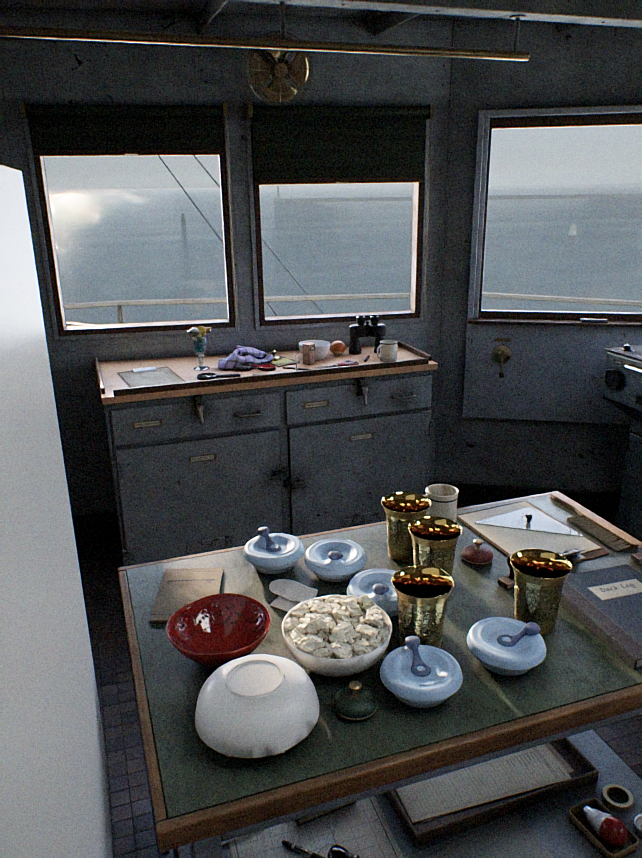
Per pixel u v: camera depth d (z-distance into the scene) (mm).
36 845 402
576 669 1264
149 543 3053
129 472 2926
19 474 531
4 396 501
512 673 1235
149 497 2988
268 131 3175
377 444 3278
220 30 3033
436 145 3362
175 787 1028
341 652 1199
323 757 1078
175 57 3033
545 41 3157
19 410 582
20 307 699
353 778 1048
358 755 1081
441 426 3836
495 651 1232
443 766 1104
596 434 3687
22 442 575
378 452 3293
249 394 3013
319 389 3094
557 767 1762
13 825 342
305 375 3052
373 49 2317
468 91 3282
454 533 1514
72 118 3007
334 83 3188
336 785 1041
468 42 3217
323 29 3108
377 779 1065
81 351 3351
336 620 1276
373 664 1237
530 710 1168
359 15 3075
